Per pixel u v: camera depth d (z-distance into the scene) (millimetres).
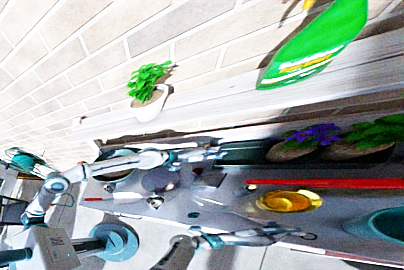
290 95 295
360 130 336
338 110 412
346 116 382
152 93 407
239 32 306
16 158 1310
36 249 519
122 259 1398
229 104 351
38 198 560
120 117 535
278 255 910
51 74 501
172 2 287
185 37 333
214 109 367
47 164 1586
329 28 220
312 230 412
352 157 387
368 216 326
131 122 501
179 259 389
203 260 1101
